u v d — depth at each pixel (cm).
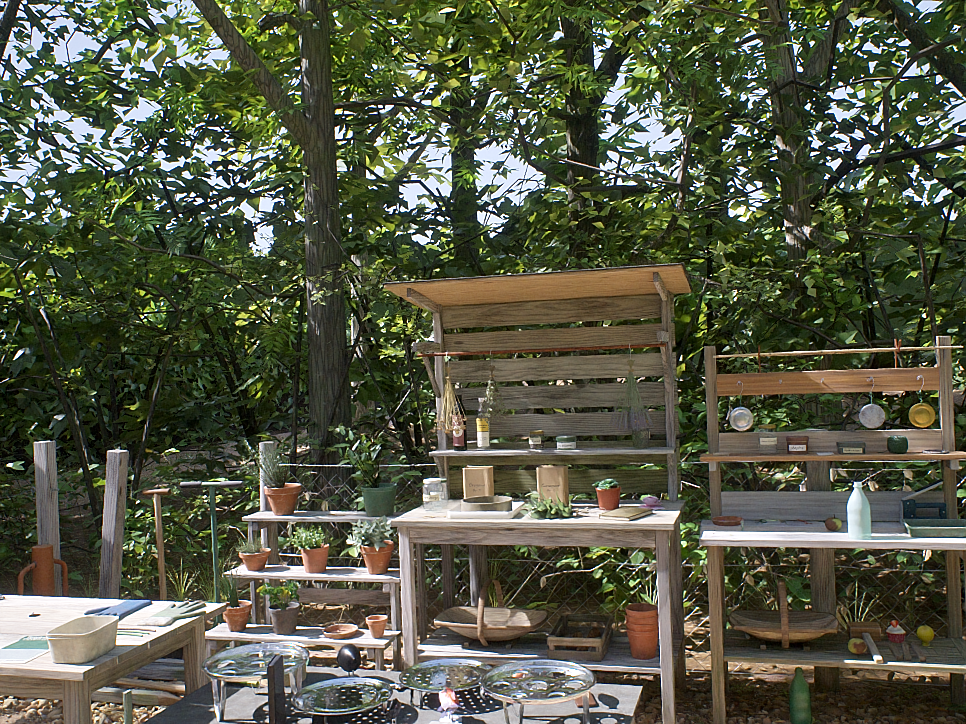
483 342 419.1
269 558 447.2
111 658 221.9
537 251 707.2
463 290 394.2
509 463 416.4
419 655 377.0
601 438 529.4
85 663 218.7
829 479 385.7
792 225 681.5
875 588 478.5
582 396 406.7
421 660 384.1
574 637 382.2
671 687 344.2
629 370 376.9
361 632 391.9
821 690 385.8
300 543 407.6
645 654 360.0
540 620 388.0
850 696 375.4
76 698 217.7
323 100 581.0
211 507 452.4
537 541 358.0
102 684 227.8
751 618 373.3
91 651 219.8
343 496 582.3
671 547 392.8
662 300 392.9
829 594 384.1
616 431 402.7
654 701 383.9
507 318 415.8
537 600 516.8
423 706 226.1
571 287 387.8
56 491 482.7
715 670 353.3
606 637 388.7
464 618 401.8
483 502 388.8
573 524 351.8
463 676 232.3
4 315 610.5
